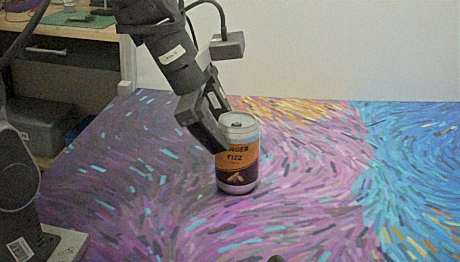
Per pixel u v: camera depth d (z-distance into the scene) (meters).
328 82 0.970
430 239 0.496
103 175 0.601
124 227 0.489
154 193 0.574
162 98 0.925
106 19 1.438
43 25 1.301
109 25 1.360
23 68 2.008
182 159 0.679
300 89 0.973
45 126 1.647
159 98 0.923
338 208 0.570
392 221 0.538
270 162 0.691
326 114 0.895
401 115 0.899
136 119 0.809
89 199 0.535
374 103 0.963
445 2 0.939
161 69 0.549
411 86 0.972
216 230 0.507
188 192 0.587
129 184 0.588
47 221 0.469
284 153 0.724
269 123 0.840
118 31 0.525
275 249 0.479
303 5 0.941
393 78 0.968
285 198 0.591
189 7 0.578
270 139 0.773
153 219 0.514
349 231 0.518
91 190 0.557
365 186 0.628
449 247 0.476
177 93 0.558
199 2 0.576
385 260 0.460
